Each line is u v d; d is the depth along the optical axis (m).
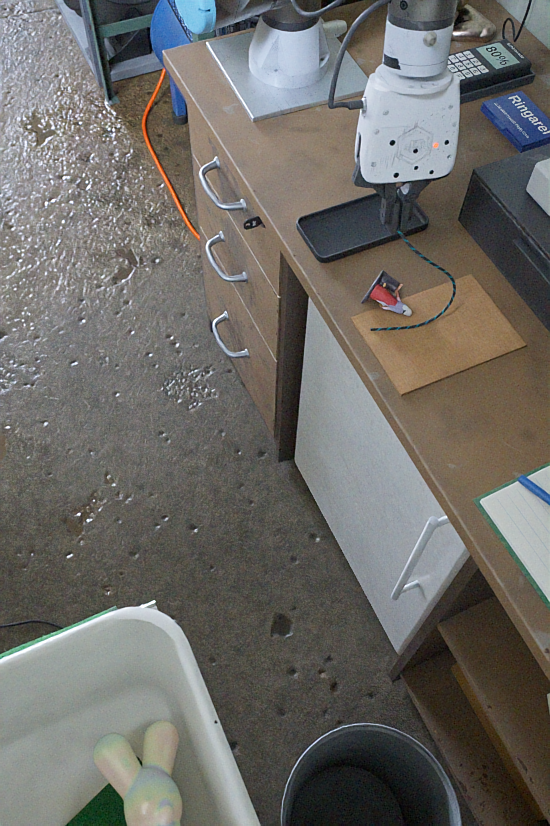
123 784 0.621
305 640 1.450
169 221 2.045
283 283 1.146
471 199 0.957
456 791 1.316
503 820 1.214
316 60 1.125
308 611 1.481
